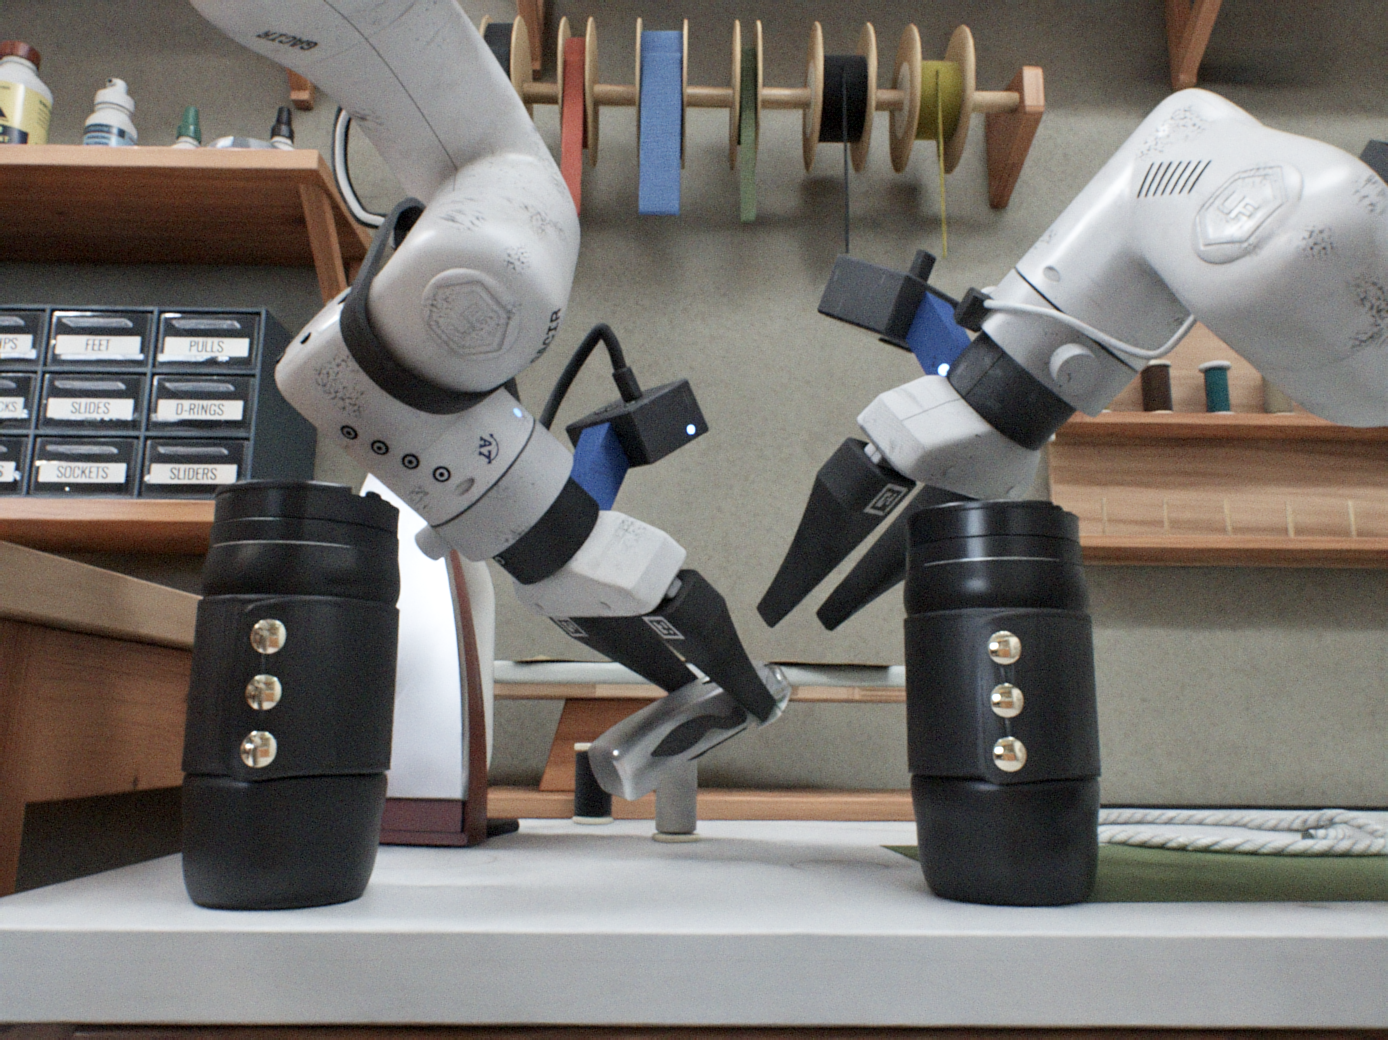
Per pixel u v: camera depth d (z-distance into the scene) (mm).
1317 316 381
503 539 518
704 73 1160
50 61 1148
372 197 1124
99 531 929
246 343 923
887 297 529
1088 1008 370
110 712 620
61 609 539
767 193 1134
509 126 515
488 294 433
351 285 499
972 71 981
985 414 495
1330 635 1053
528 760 1015
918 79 980
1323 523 1063
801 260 1120
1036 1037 382
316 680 412
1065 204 1138
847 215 974
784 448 1080
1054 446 1073
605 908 414
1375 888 484
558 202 506
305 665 411
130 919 382
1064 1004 371
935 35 1174
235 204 975
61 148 912
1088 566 1062
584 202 1128
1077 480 1067
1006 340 481
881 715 1030
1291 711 1038
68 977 366
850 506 493
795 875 513
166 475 899
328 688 414
